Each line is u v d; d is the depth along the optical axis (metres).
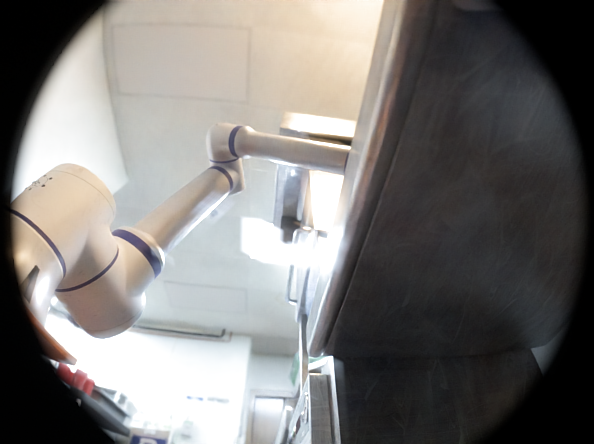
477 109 0.249
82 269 0.407
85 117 1.776
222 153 0.889
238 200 2.698
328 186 1.222
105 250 0.448
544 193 0.308
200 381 3.490
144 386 3.274
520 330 0.520
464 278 0.402
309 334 0.521
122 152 2.353
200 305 3.742
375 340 0.507
